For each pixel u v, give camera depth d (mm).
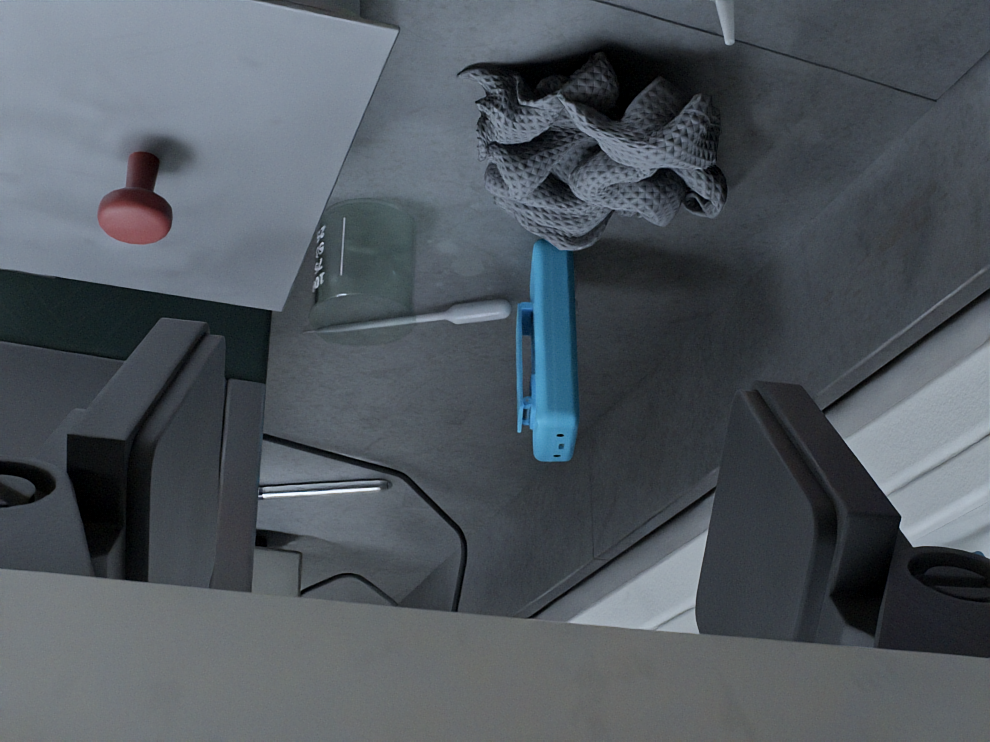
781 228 794
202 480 138
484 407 1017
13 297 706
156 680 63
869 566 113
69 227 608
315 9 482
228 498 704
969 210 645
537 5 619
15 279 711
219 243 623
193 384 126
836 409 791
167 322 140
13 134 542
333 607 76
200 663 65
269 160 564
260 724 59
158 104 528
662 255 821
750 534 134
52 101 524
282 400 1004
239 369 739
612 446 1006
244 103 529
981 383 264
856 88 674
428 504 1152
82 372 703
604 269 836
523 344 926
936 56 649
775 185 753
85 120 536
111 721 58
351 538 1283
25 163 561
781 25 631
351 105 531
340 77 515
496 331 908
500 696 65
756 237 803
